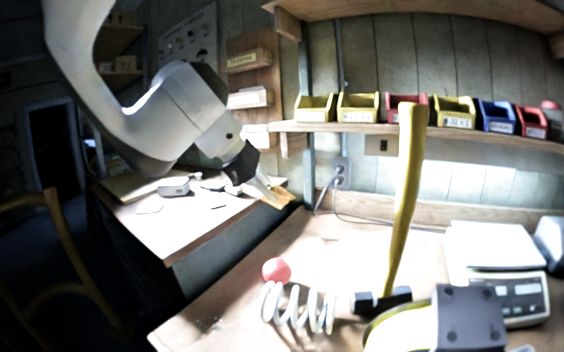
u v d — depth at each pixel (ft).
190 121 0.801
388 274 0.955
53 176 10.125
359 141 2.265
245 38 2.613
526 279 0.571
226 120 1.153
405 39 1.696
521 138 0.804
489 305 0.322
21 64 5.161
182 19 3.247
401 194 0.841
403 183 0.825
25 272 3.020
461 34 1.339
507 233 0.998
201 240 1.550
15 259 3.236
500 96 1.271
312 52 2.265
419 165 0.778
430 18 1.471
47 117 14.353
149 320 3.394
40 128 13.655
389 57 1.846
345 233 1.995
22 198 1.826
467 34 1.298
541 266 0.515
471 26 1.237
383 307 0.978
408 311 0.543
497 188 1.472
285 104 2.631
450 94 1.604
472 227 1.250
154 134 0.739
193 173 3.049
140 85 4.593
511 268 0.699
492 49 1.178
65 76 0.409
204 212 1.926
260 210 2.324
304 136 2.259
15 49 3.820
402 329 0.487
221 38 2.887
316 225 2.199
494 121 0.955
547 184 1.002
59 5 0.247
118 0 5.067
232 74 2.880
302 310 1.164
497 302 0.312
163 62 3.718
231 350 0.877
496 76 1.242
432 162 1.874
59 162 15.615
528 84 0.997
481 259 0.895
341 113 1.587
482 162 1.123
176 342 0.879
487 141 0.987
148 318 3.443
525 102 1.079
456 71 1.505
